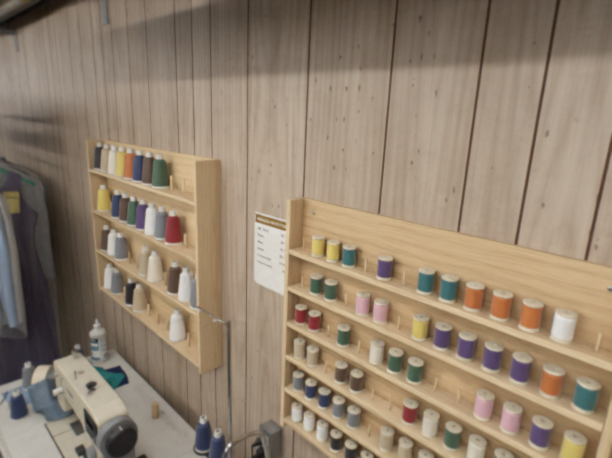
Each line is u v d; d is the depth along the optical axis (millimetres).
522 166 687
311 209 1025
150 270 1591
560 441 698
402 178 848
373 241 907
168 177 1472
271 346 1246
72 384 1416
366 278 878
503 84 688
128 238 1850
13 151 3188
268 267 1193
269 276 1196
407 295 813
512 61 674
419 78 790
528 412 728
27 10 2247
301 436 1209
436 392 826
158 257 1596
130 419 1305
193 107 1349
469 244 757
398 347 903
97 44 1800
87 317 2497
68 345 2909
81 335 2645
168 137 1490
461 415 770
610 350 628
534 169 675
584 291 640
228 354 1212
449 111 759
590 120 613
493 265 732
